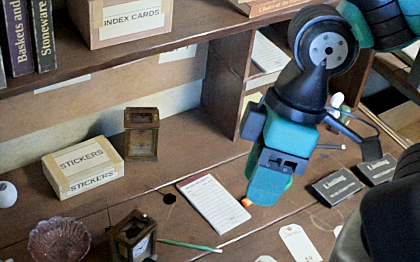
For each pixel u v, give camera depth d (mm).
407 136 1942
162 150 1381
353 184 1330
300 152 598
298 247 1204
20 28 871
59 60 968
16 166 1297
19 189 1249
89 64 966
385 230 334
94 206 1236
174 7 1127
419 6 520
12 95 914
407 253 317
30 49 907
